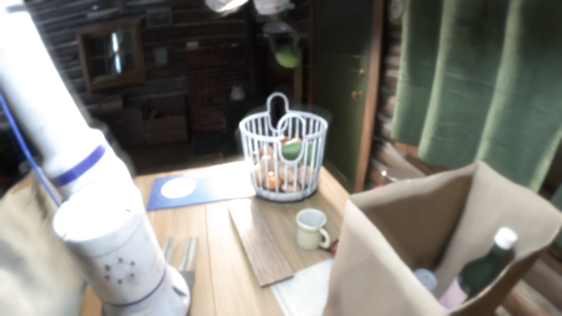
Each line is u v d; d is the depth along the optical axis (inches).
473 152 31.16
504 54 21.42
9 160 66.10
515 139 22.88
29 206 27.40
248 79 118.66
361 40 58.47
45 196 30.44
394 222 14.02
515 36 19.13
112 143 121.20
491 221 13.39
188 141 133.25
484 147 26.19
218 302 20.21
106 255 11.50
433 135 35.33
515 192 11.75
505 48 21.12
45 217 29.66
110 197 13.78
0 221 20.81
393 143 55.91
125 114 117.20
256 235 27.50
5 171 62.52
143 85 128.50
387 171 20.53
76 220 11.50
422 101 39.88
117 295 12.80
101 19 103.18
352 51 64.29
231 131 117.35
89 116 124.15
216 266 24.15
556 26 15.70
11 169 66.55
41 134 13.07
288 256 25.58
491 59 25.41
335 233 28.63
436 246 17.83
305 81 104.93
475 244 14.85
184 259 23.26
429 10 32.81
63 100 14.13
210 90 136.93
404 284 7.67
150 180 39.72
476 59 27.27
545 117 19.17
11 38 9.80
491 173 13.58
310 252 26.03
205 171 42.25
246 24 106.25
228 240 27.74
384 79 54.50
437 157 35.83
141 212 14.07
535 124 20.46
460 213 16.44
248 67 115.76
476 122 30.05
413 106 40.90
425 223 15.34
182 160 111.95
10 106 11.38
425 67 37.14
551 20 15.83
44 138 13.29
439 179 13.31
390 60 51.86
